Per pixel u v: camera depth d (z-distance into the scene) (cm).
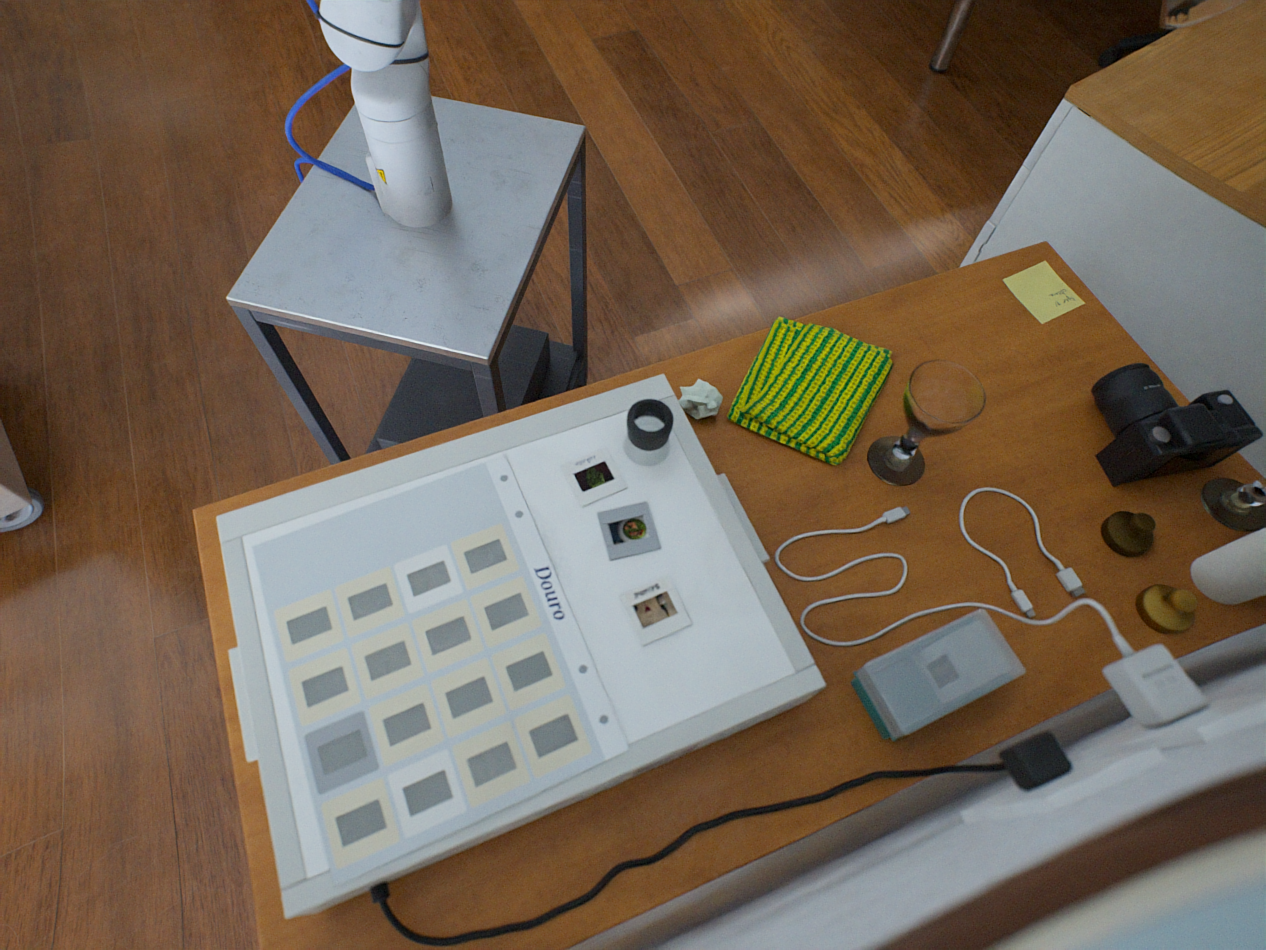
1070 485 83.5
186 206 203.0
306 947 61.1
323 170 111.6
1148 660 53.6
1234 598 76.1
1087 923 21.2
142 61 231.1
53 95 221.7
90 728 139.8
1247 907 19.3
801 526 80.1
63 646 146.7
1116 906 21.6
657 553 70.7
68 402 172.8
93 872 129.3
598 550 70.7
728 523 72.3
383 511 71.6
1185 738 47.9
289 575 68.4
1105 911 21.5
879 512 81.2
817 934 41.1
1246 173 104.5
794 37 247.0
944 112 231.1
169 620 149.7
